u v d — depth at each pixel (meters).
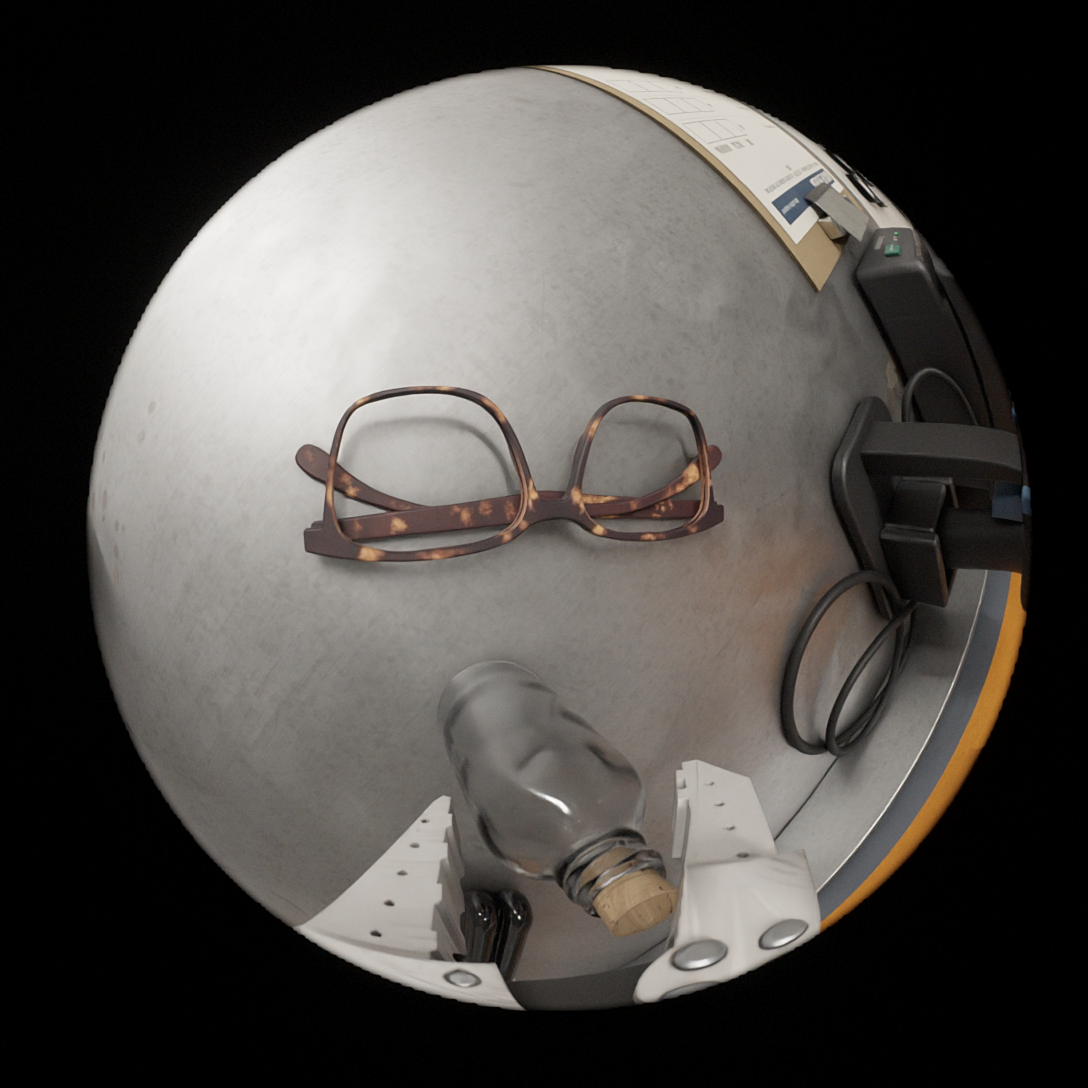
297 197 0.102
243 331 0.107
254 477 0.115
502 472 0.145
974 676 0.198
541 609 0.155
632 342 0.158
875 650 0.217
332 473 0.111
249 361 0.109
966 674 0.208
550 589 0.155
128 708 0.089
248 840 0.114
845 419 0.213
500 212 0.134
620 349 0.157
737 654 0.193
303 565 0.124
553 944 0.178
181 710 0.106
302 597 0.125
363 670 0.134
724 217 0.172
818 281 0.197
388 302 0.125
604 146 0.145
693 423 0.157
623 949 0.203
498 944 0.147
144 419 0.093
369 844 0.137
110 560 0.089
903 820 0.172
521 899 0.148
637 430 0.162
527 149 0.133
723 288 0.173
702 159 0.165
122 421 0.086
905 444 0.177
